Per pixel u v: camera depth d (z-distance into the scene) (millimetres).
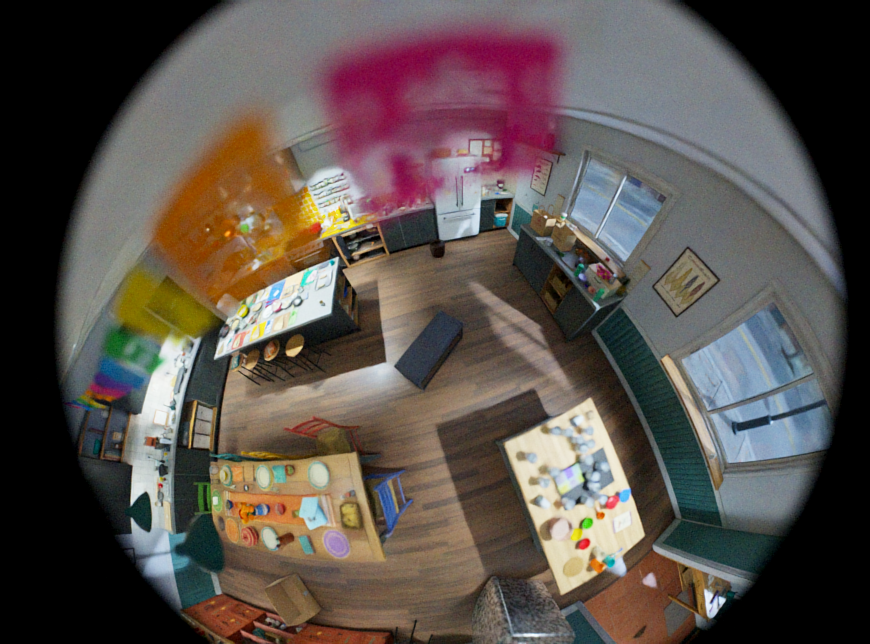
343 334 2800
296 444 1920
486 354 2593
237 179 1457
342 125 111
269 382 2399
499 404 2225
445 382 2410
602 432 1221
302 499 1053
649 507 1178
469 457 1909
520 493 1469
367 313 3059
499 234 4145
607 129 1158
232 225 128
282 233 168
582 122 1368
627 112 374
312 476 1175
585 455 1092
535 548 1239
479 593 965
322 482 1160
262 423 2023
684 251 1012
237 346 1710
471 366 2512
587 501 926
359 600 832
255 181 110
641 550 864
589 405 1360
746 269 483
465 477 1786
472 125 144
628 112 368
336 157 2334
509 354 2576
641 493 1323
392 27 89
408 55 74
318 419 1396
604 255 1997
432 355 2134
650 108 219
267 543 707
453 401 2275
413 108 117
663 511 1069
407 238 3661
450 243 3987
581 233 2262
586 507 916
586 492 981
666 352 1446
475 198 3236
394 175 171
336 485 1169
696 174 615
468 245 3923
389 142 139
